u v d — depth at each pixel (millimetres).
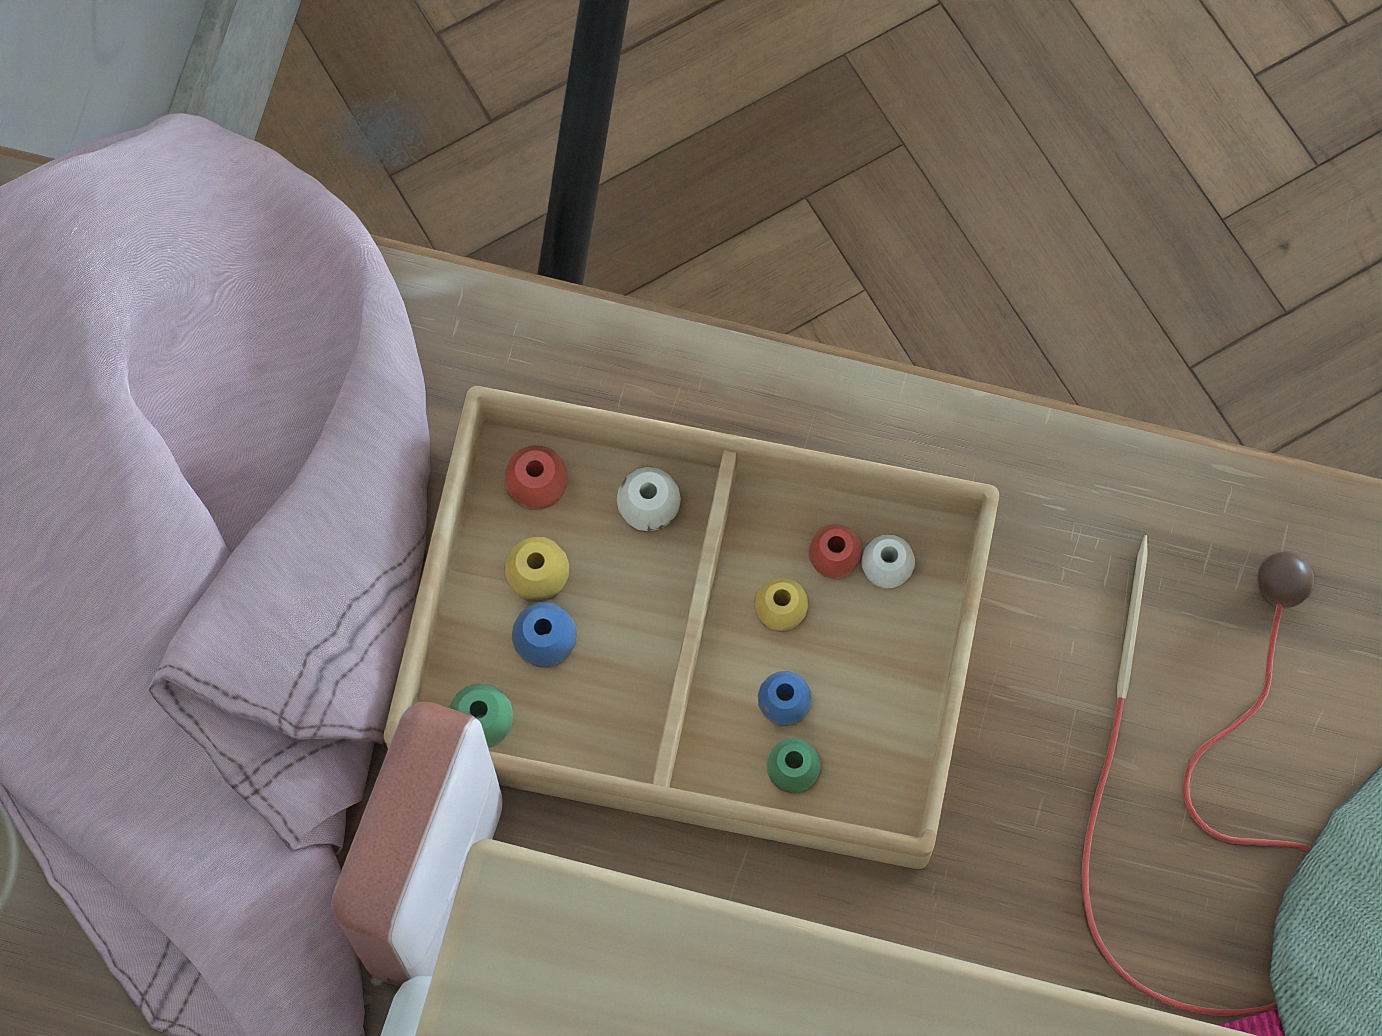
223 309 874
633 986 315
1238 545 863
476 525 862
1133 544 863
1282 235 1693
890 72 1724
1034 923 831
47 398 820
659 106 1718
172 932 810
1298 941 817
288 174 888
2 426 825
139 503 824
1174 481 869
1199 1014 823
